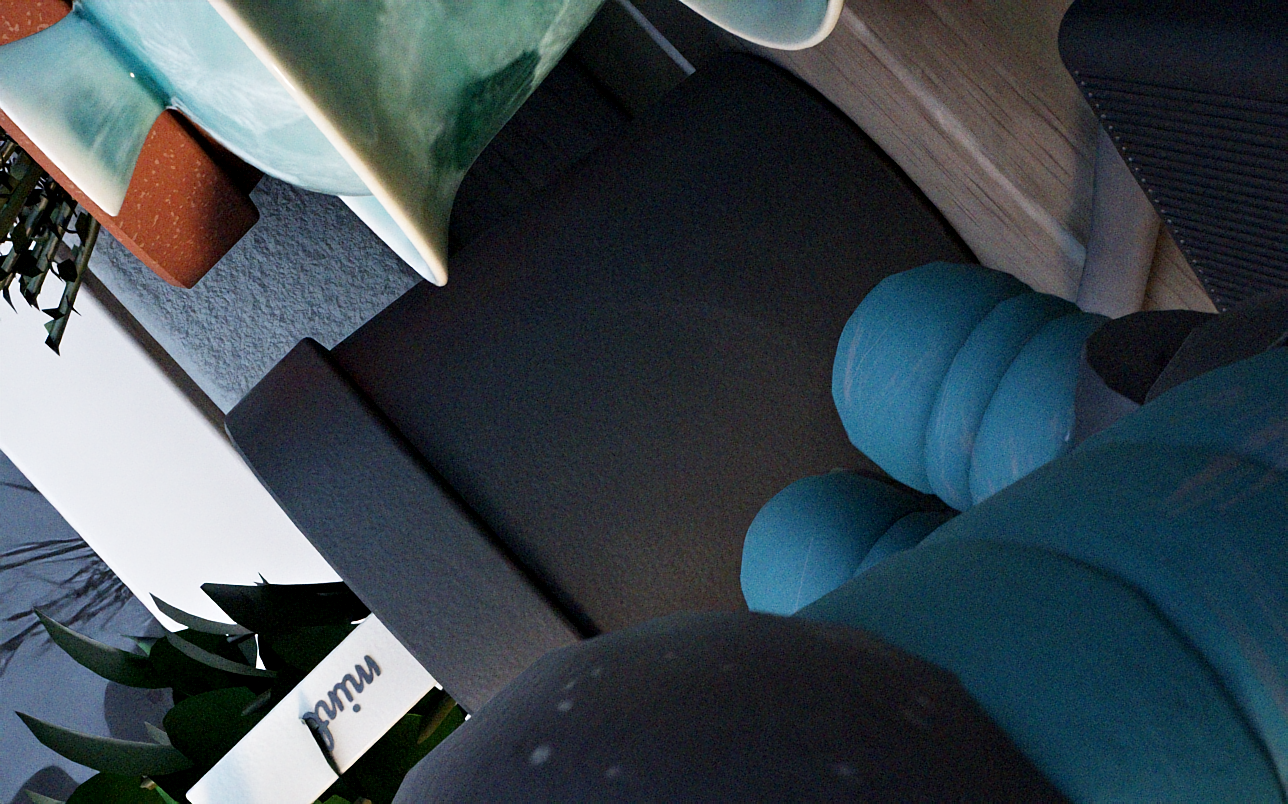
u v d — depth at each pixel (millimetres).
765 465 330
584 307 331
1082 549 52
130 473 577
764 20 256
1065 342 105
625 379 326
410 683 346
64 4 348
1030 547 52
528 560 325
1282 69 164
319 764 348
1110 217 247
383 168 208
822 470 334
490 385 330
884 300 111
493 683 323
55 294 578
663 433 326
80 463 579
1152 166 200
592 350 328
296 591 414
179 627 577
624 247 332
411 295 358
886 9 276
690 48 382
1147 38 182
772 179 329
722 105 340
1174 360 69
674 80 413
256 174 406
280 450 337
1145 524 52
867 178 327
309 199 467
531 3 215
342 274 467
